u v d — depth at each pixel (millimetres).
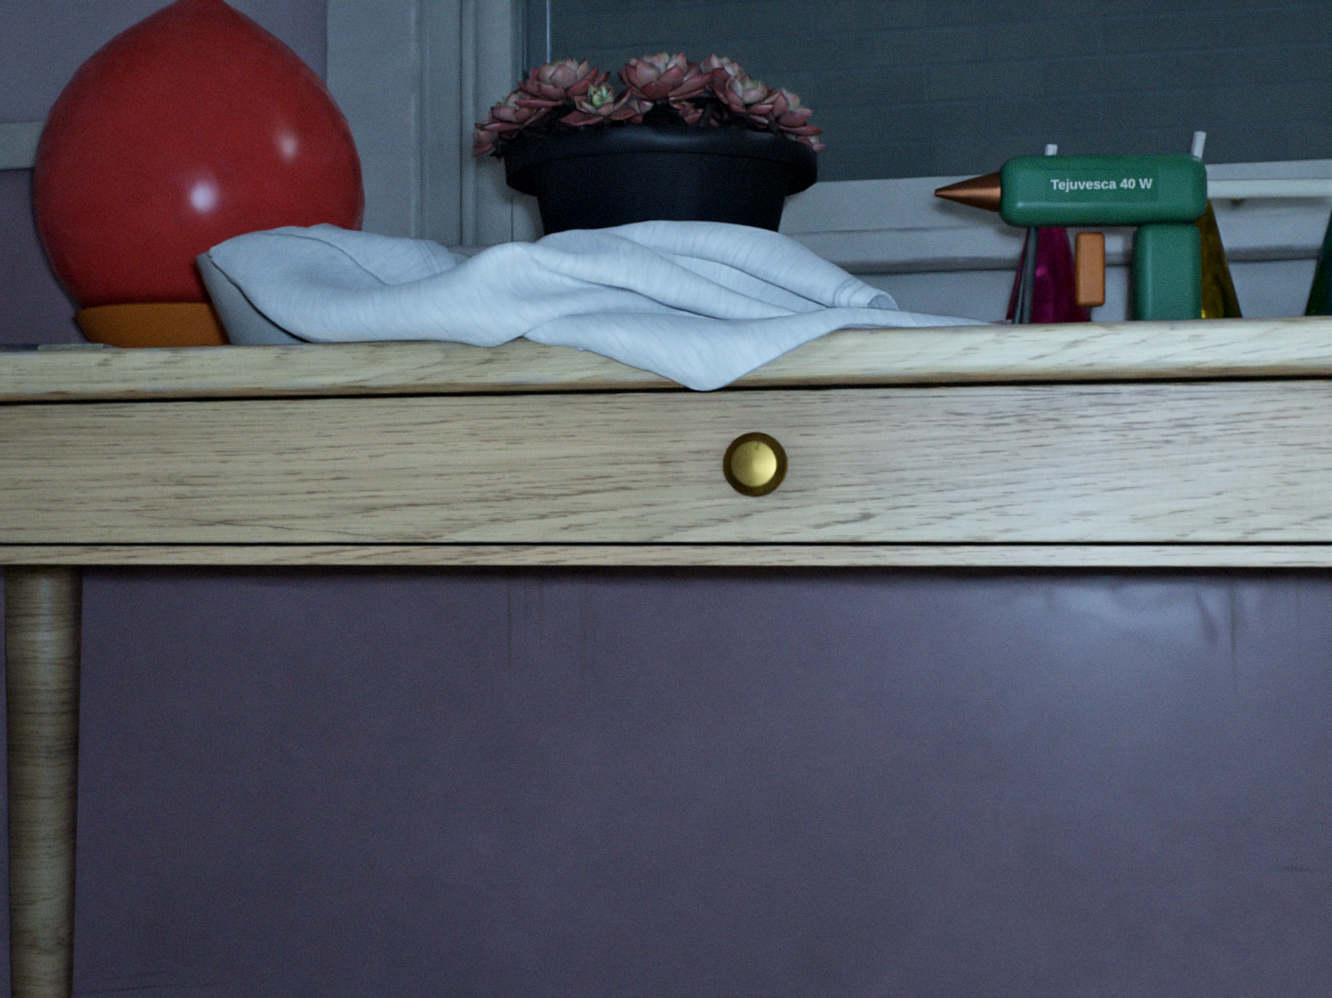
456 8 1770
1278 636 1521
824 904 1601
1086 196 1045
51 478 1029
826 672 1605
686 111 1078
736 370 879
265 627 1724
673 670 1635
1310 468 879
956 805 1577
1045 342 869
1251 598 1526
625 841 1642
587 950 1648
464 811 1676
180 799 1740
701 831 1627
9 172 1792
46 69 1785
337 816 1704
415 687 1689
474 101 1781
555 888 1656
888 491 924
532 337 912
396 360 942
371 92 1688
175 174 1349
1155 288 1045
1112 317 1538
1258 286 1512
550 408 964
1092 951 1550
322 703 1709
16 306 1788
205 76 1371
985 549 915
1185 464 892
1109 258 1505
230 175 1358
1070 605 1559
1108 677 1551
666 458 950
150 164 1348
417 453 980
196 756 1737
